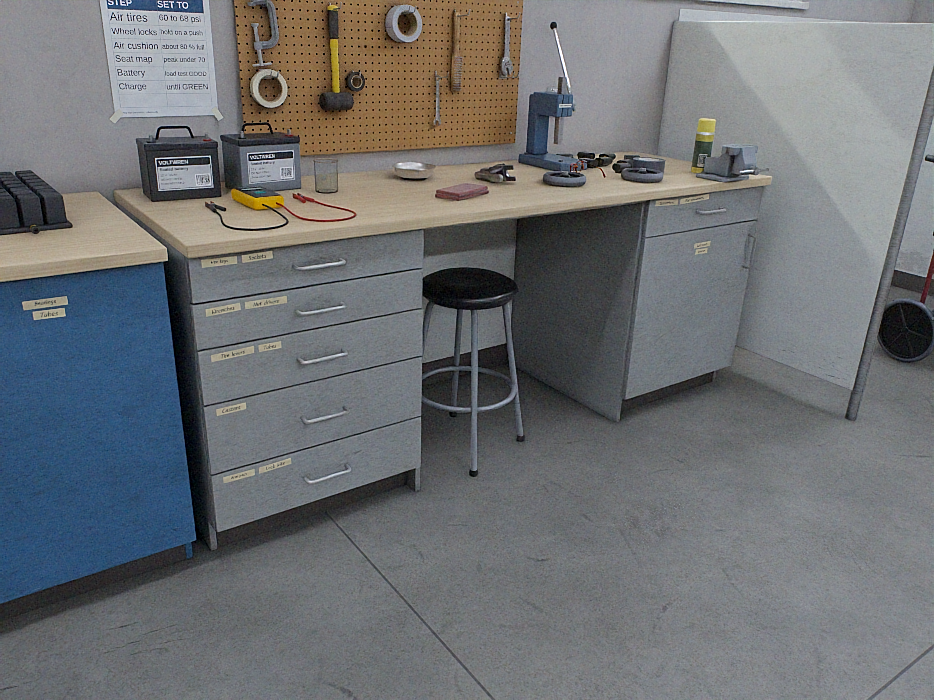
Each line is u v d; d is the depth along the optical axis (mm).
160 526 1947
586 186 2591
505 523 2310
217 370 1896
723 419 3000
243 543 2177
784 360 3226
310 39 2438
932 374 3491
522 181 2638
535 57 2992
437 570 2096
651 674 1778
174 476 1924
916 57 2587
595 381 2993
